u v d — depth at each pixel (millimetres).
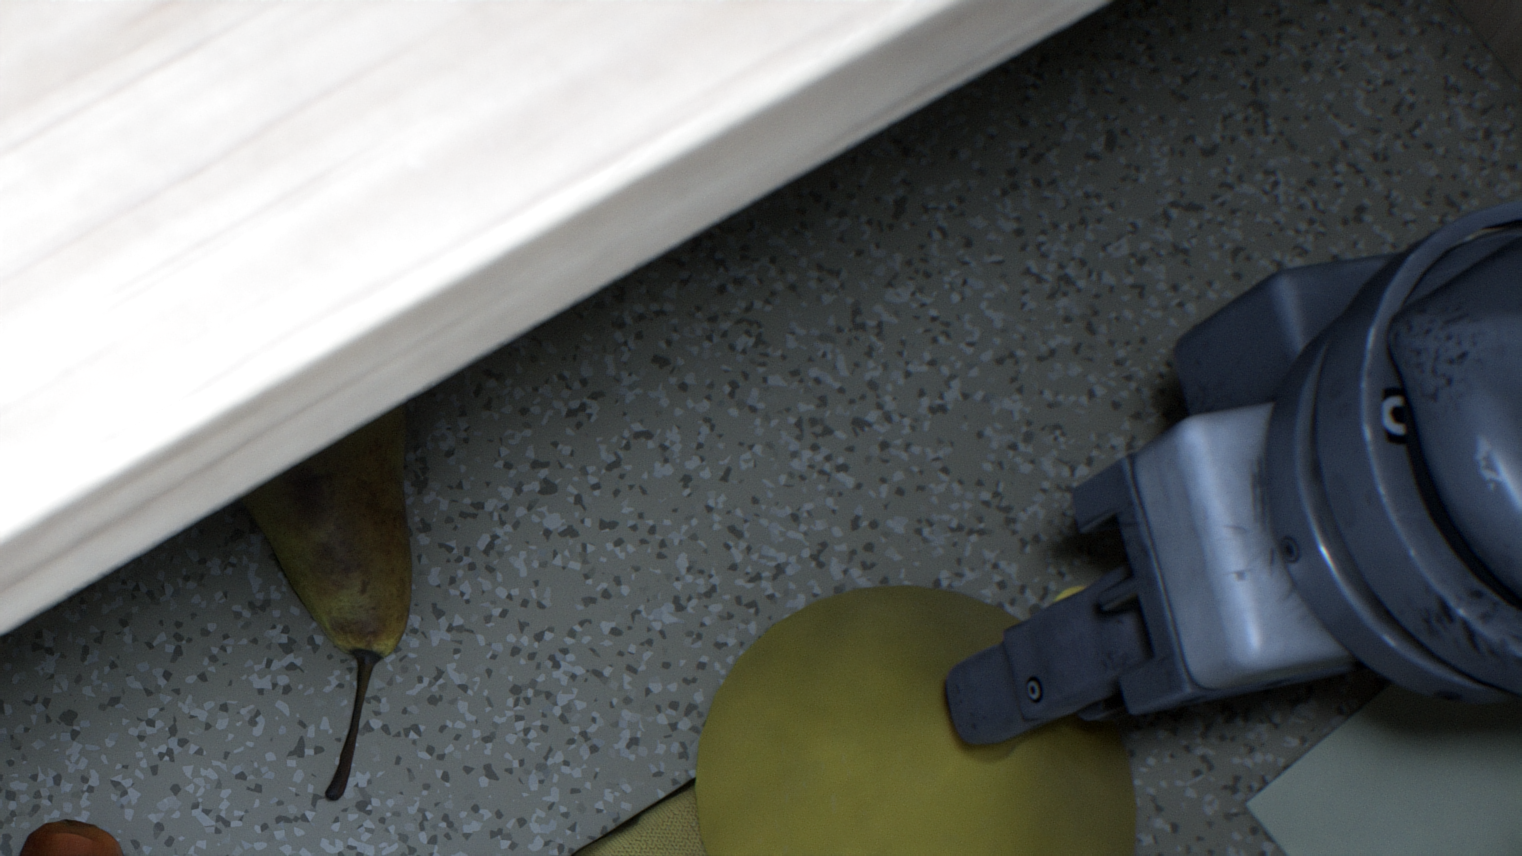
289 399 159
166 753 605
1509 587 315
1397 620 339
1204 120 645
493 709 607
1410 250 331
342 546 583
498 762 604
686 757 604
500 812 601
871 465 621
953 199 639
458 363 171
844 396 626
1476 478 308
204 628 613
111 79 159
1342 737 602
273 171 157
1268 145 643
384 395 168
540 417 625
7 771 604
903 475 621
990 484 620
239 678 609
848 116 170
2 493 152
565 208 157
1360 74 648
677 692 607
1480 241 335
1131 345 629
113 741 606
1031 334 630
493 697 608
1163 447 363
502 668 609
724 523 618
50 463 153
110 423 153
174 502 164
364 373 162
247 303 155
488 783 602
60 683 609
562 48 159
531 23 160
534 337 630
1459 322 306
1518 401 298
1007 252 636
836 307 632
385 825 600
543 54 159
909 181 641
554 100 158
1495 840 595
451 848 599
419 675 609
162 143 158
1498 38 644
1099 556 615
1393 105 646
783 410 625
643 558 616
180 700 608
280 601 614
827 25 160
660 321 631
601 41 159
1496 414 303
